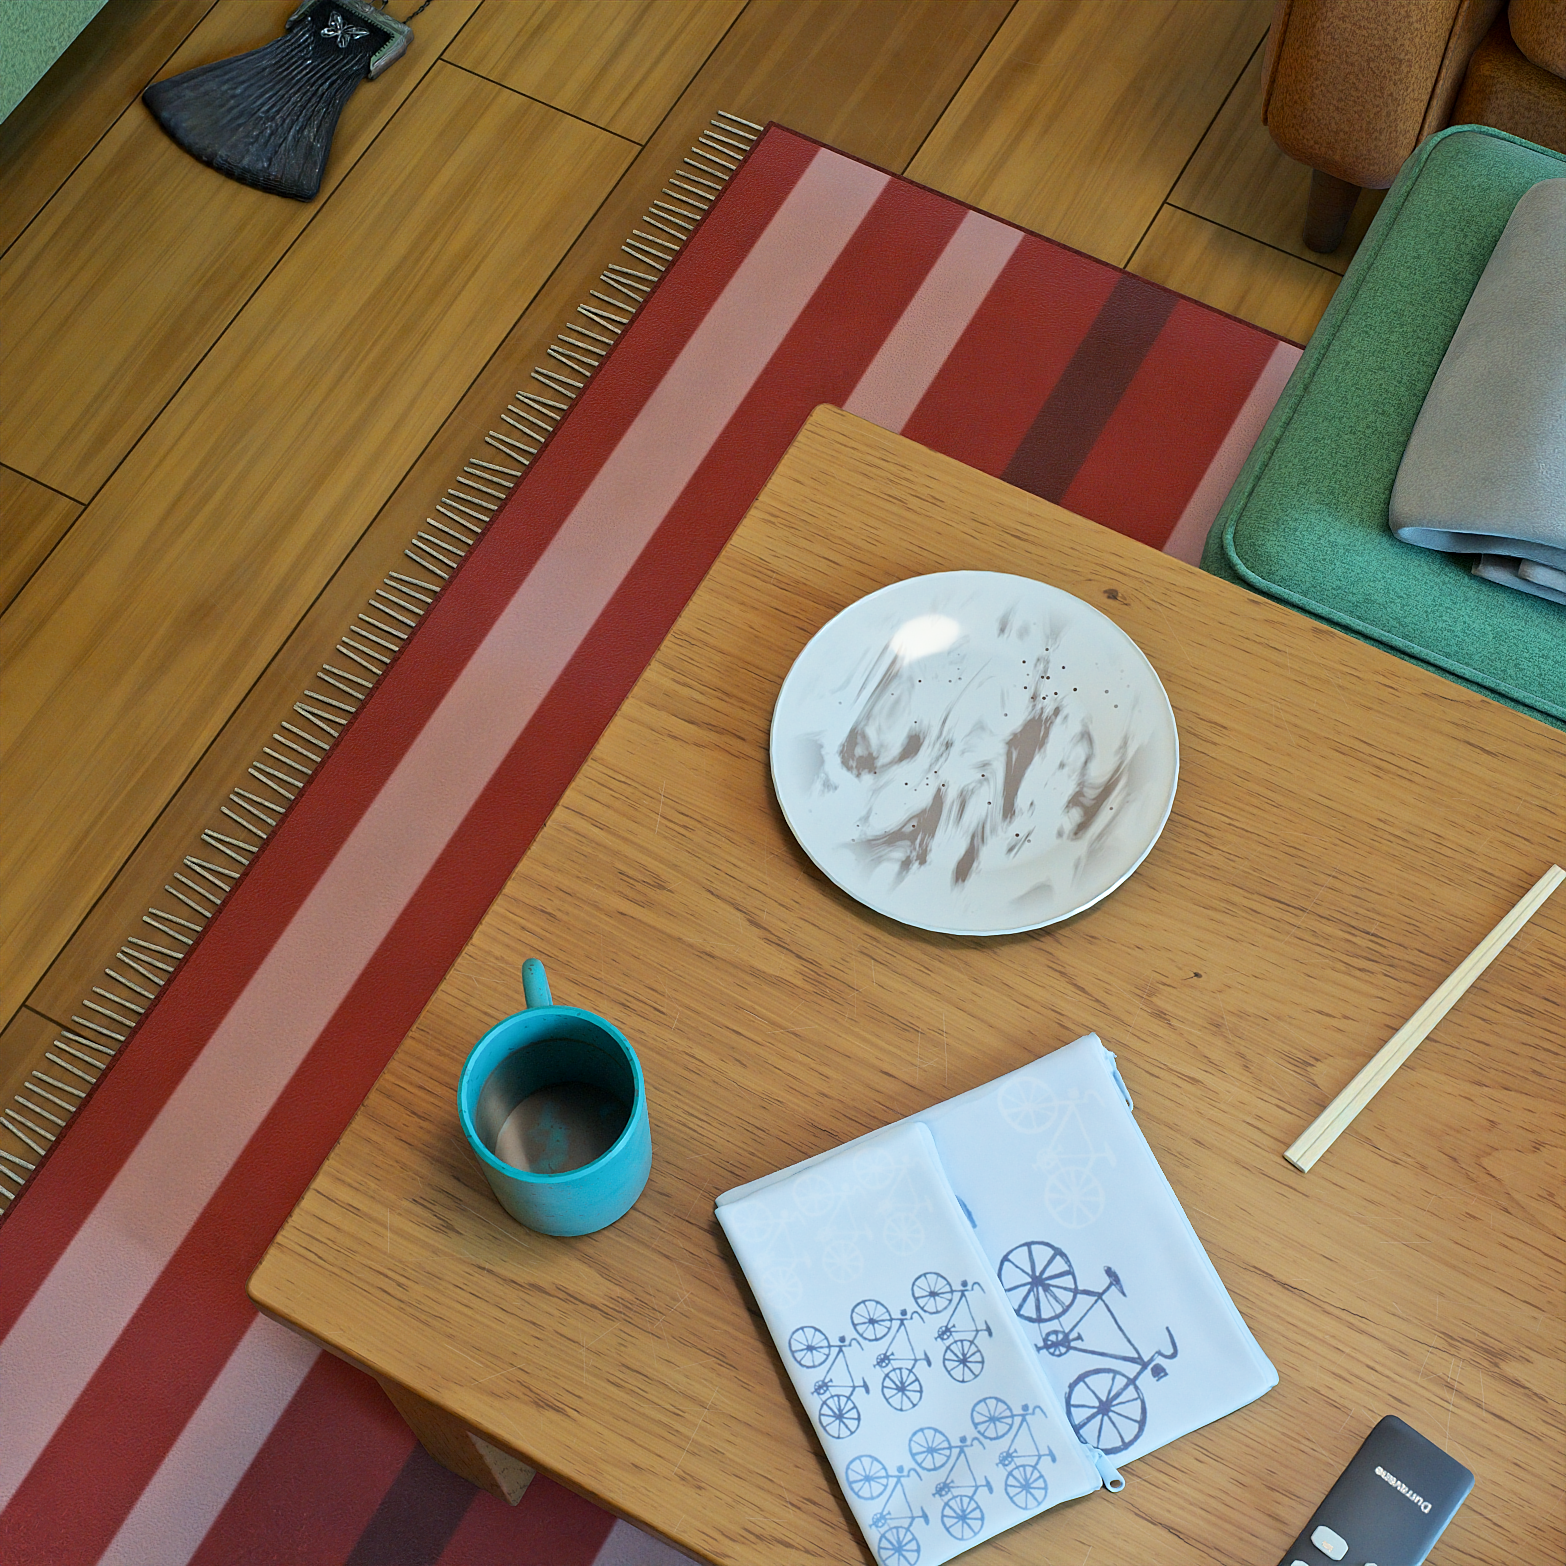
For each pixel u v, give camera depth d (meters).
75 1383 1.537
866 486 1.314
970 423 1.837
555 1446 1.099
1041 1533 1.080
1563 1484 1.086
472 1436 1.320
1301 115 1.701
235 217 1.937
